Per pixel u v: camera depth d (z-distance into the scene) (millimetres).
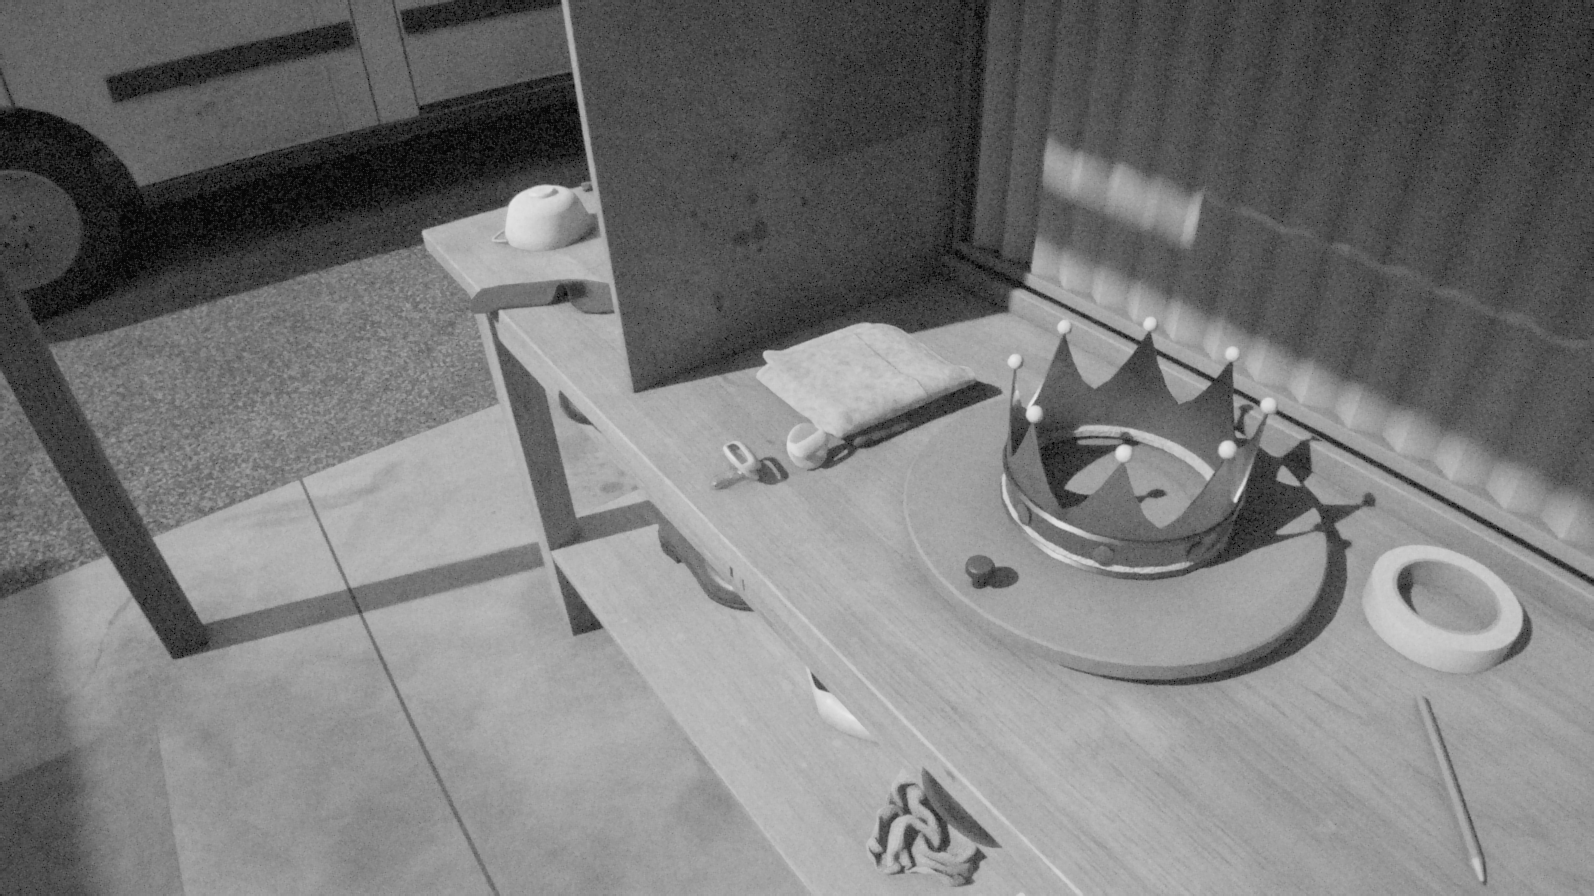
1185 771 606
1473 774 591
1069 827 577
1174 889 541
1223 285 888
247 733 1577
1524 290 663
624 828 1439
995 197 1093
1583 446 674
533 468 1524
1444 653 652
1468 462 748
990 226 1115
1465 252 691
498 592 1853
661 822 1447
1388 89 690
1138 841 567
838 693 840
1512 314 678
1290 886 538
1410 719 630
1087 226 994
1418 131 693
